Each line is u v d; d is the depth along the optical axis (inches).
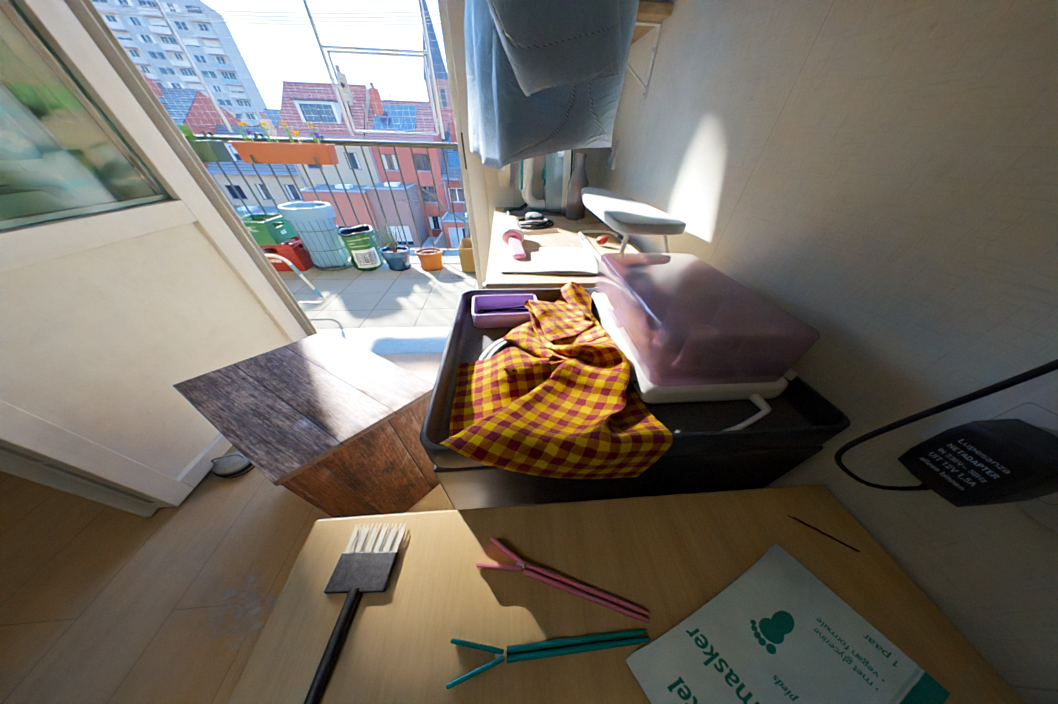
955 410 9.00
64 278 28.38
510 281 21.28
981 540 8.62
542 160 40.97
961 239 8.72
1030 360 7.65
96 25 33.36
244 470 40.32
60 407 27.74
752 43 15.56
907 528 10.27
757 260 15.93
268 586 30.70
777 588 9.30
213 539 34.10
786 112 13.89
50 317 27.40
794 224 13.77
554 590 9.29
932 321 9.40
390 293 88.56
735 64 16.76
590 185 43.73
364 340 67.62
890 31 10.06
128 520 35.51
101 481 30.24
